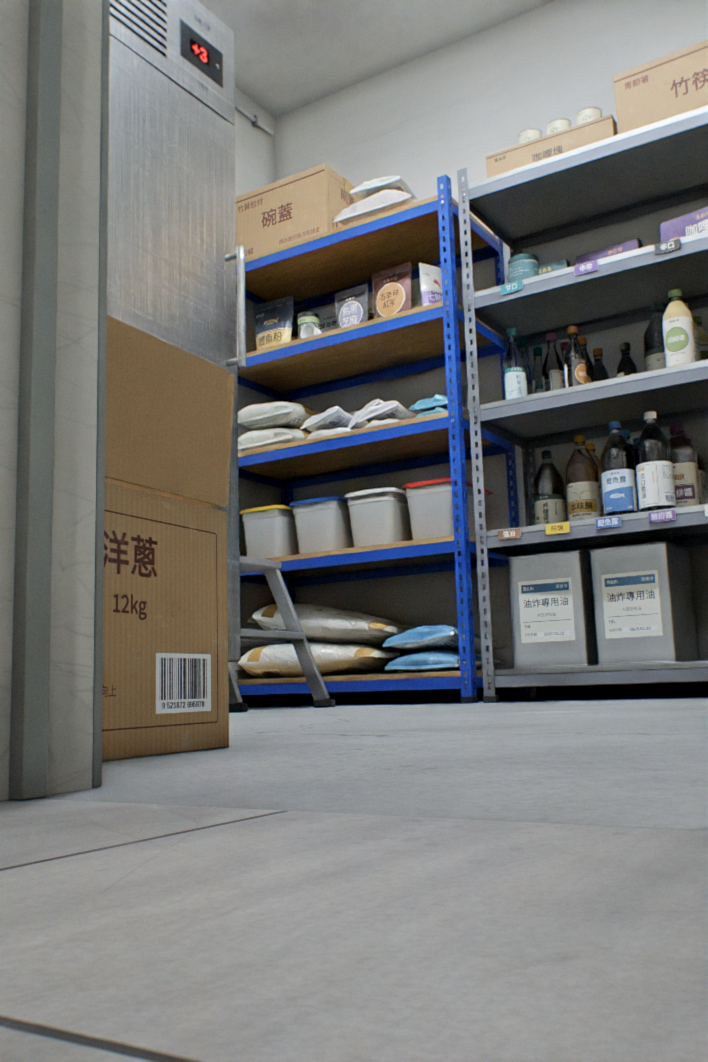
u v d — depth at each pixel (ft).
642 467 9.352
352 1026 0.506
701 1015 0.506
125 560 2.807
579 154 9.862
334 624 11.067
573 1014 0.513
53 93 1.941
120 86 7.737
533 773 1.902
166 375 3.028
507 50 12.243
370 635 10.899
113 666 2.717
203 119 8.615
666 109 9.769
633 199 10.851
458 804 1.441
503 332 11.204
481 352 11.867
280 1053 0.471
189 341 8.110
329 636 11.193
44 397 1.834
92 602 1.930
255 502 12.796
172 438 3.033
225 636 3.201
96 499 1.973
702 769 1.874
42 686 1.755
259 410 11.828
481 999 0.543
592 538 10.248
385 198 11.156
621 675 8.998
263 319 12.555
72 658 1.871
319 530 11.314
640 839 1.072
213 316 8.422
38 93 1.910
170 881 0.915
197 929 0.725
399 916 0.746
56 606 1.852
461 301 12.162
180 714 2.955
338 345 11.619
